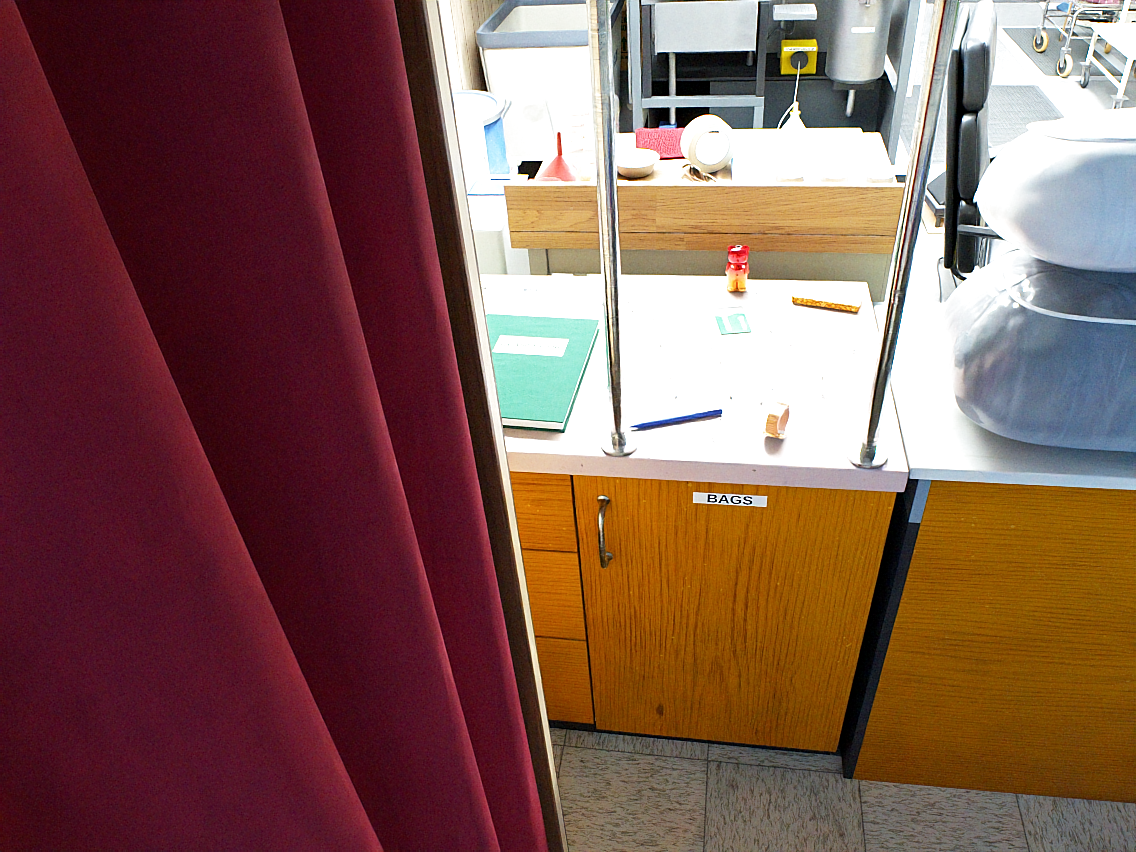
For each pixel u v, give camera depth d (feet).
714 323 4.896
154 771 1.030
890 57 13.113
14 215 0.664
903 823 5.348
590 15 2.891
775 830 5.376
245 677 1.033
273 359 1.225
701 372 4.525
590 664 5.366
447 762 1.956
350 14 1.368
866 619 4.619
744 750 5.827
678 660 5.096
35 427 0.747
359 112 1.460
